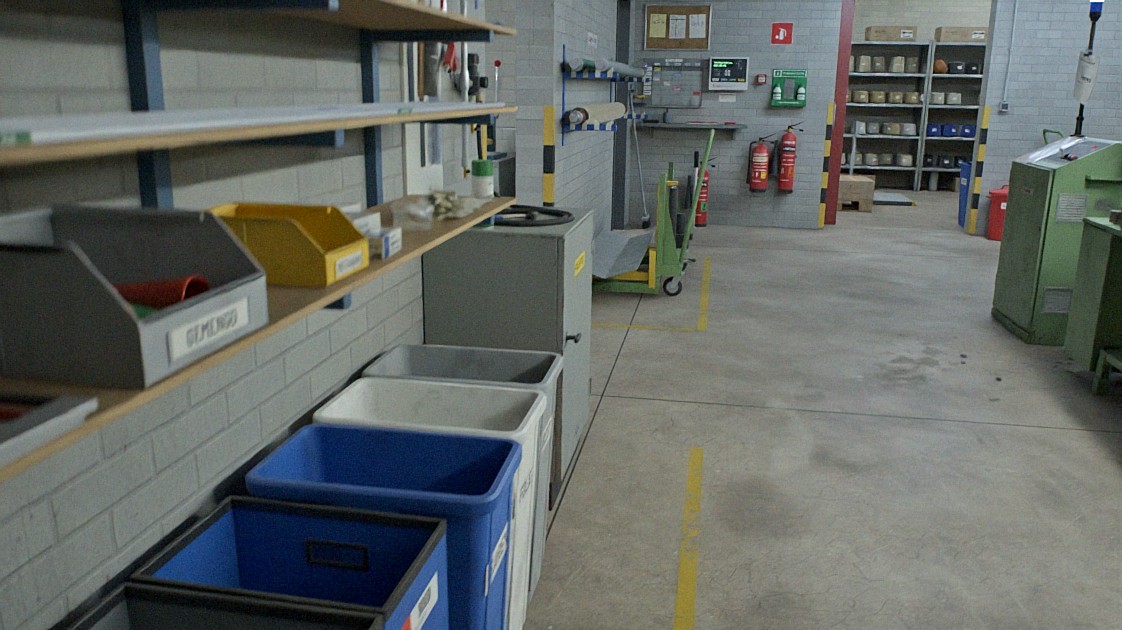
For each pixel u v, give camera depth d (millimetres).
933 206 10289
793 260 6847
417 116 1535
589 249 3016
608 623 2157
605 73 4678
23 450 681
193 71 1422
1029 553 2502
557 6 4461
